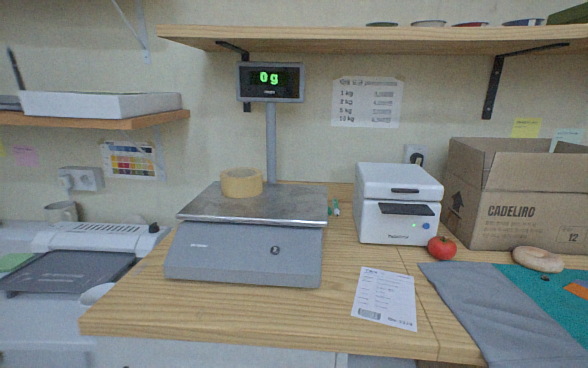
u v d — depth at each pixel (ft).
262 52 2.831
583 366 1.353
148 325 1.509
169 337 1.525
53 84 3.068
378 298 1.723
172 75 2.955
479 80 2.779
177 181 3.313
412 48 2.300
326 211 2.074
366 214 2.209
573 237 2.207
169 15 2.786
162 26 1.990
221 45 2.229
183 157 3.219
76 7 2.826
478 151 2.106
